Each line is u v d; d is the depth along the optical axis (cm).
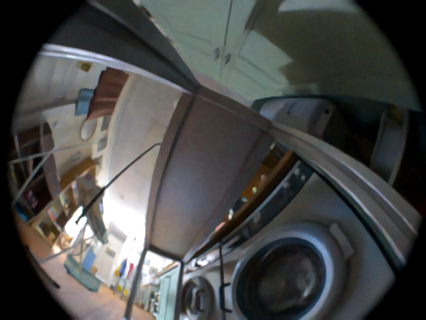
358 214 16.7
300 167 47.7
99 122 140.6
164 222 59.6
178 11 17.3
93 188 65.2
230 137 43.9
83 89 45.3
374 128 31.6
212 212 56.4
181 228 61.1
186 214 56.9
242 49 37.2
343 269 8.8
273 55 29.8
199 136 43.6
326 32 5.9
